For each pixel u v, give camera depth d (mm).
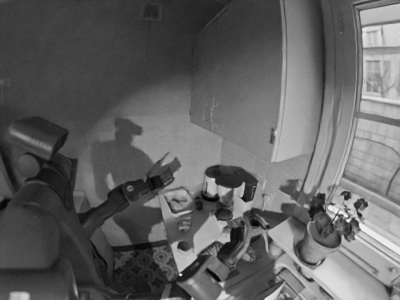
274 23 281
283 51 288
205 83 754
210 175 1030
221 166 1290
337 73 340
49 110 620
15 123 107
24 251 61
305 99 374
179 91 985
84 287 171
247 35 393
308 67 344
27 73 457
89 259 242
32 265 59
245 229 372
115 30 662
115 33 670
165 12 743
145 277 955
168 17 766
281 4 242
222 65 571
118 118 868
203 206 992
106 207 494
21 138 115
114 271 926
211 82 686
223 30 519
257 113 417
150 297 205
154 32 774
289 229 495
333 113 388
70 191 243
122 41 711
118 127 885
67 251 189
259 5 305
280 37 280
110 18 612
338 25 269
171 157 1113
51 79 569
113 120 857
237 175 836
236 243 336
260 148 418
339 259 284
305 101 376
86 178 866
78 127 756
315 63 357
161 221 1260
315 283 342
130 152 969
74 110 713
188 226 795
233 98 528
